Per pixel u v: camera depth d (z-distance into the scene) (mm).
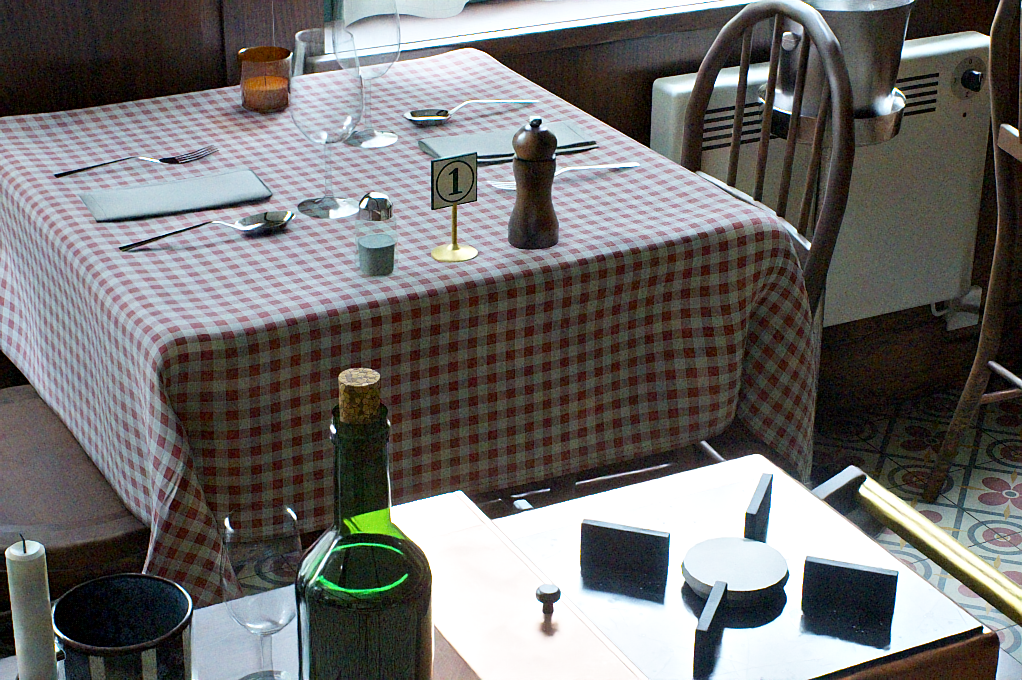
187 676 1270
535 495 2810
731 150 2647
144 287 1996
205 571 1943
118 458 2065
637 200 2242
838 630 1275
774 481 1450
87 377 2144
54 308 2206
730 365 2183
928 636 1270
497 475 2127
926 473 3241
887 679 1243
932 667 1258
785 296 2204
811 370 2247
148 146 2387
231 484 1988
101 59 2579
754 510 1356
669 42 2974
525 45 2827
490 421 2096
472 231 2154
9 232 2322
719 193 2251
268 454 1984
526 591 1259
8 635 2790
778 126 2801
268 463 1989
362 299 1978
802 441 2257
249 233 2133
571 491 2453
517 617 1232
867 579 1289
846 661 1244
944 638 1269
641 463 3246
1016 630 2828
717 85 2931
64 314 2175
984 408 3453
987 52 3142
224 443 1962
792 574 1335
